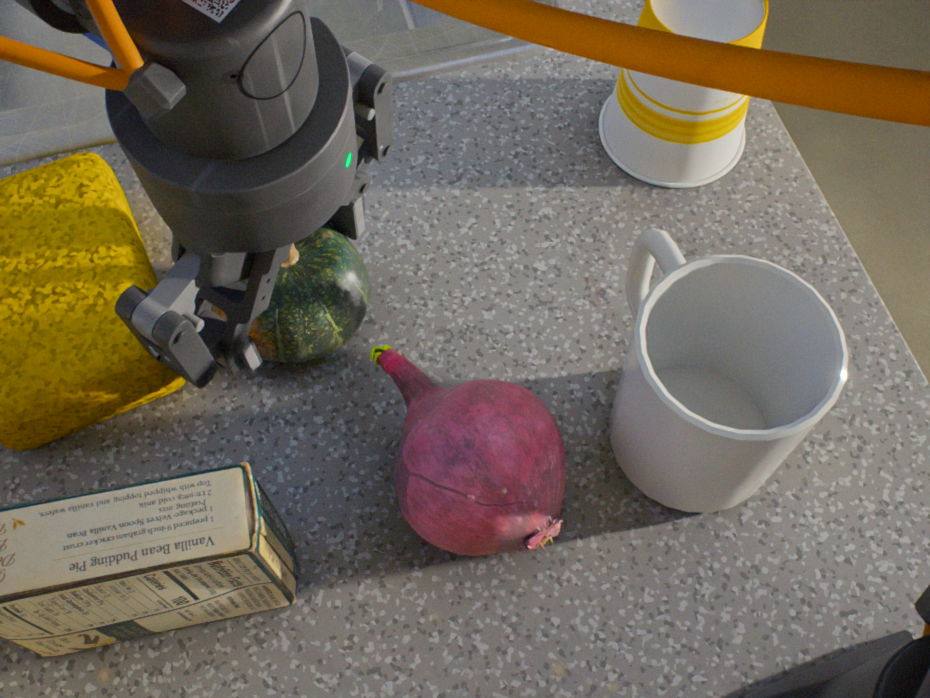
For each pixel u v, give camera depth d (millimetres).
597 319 474
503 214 504
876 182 1643
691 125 476
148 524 333
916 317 1518
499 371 460
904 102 95
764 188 511
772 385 425
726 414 443
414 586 412
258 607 397
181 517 334
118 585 333
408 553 419
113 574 326
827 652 399
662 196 509
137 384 428
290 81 269
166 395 455
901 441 443
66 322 422
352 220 440
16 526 334
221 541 331
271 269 359
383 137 409
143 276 438
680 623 404
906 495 430
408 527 424
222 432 446
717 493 399
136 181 515
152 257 492
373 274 487
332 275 431
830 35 1805
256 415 450
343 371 461
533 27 126
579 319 474
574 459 439
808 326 382
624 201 507
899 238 1588
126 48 234
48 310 425
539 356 464
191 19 240
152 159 287
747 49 107
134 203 508
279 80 263
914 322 1513
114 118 291
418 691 392
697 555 418
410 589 412
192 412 451
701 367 454
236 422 448
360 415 450
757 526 424
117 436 445
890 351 465
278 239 319
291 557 399
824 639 401
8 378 410
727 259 380
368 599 410
